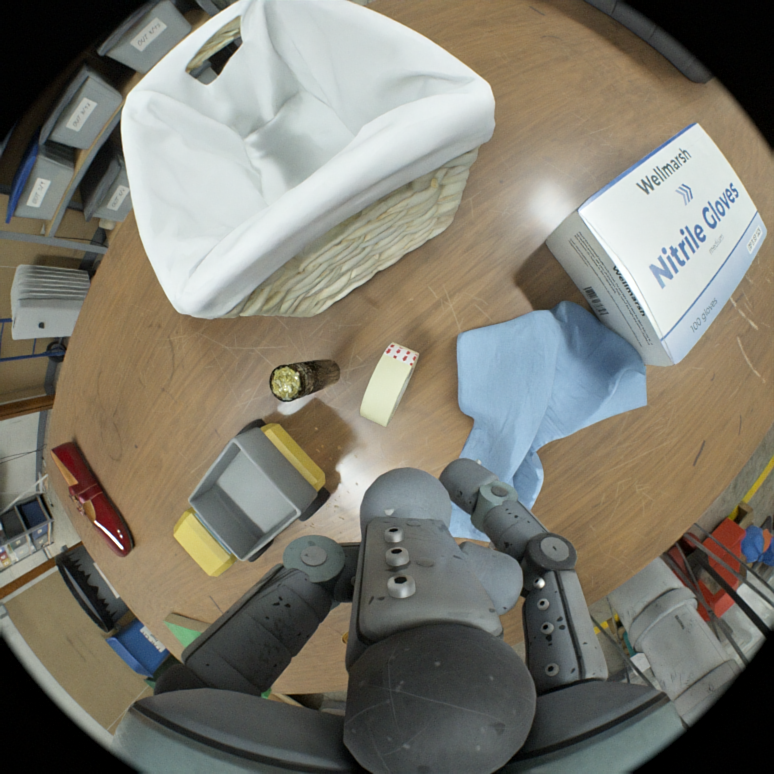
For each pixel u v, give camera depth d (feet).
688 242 0.381
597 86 0.486
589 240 0.463
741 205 0.299
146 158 0.330
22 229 2.007
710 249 0.365
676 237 0.388
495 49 0.531
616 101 0.484
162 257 0.320
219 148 0.570
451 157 0.312
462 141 0.287
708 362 0.574
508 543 0.240
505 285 0.682
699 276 0.387
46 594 2.358
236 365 0.848
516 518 0.254
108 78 1.365
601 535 0.716
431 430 0.768
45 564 2.740
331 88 0.447
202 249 0.350
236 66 0.401
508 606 0.177
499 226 0.660
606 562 0.723
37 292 2.585
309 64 0.394
